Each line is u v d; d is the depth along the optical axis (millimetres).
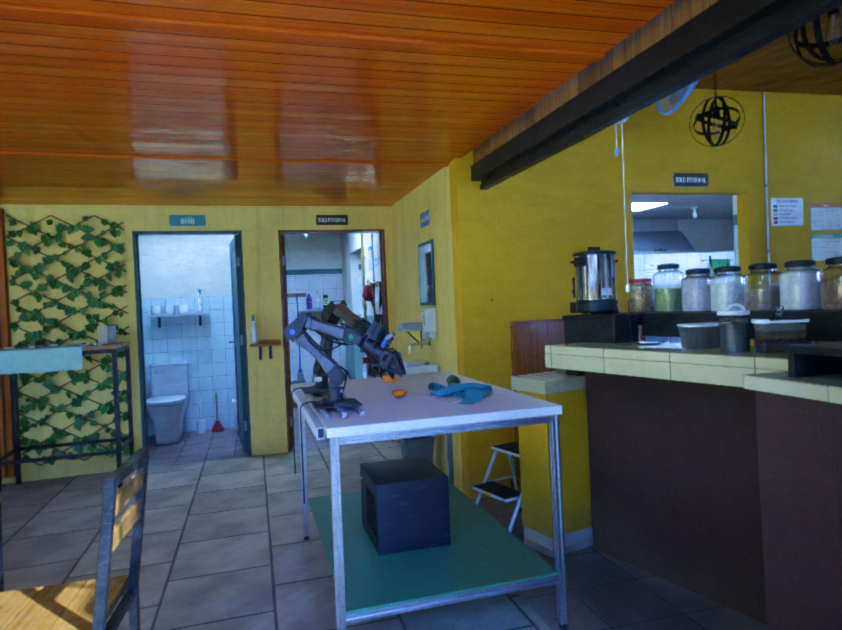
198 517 3976
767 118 4723
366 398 2841
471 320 4081
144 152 3606
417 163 4128
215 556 3332
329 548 2781
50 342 5120
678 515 2763
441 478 2753
